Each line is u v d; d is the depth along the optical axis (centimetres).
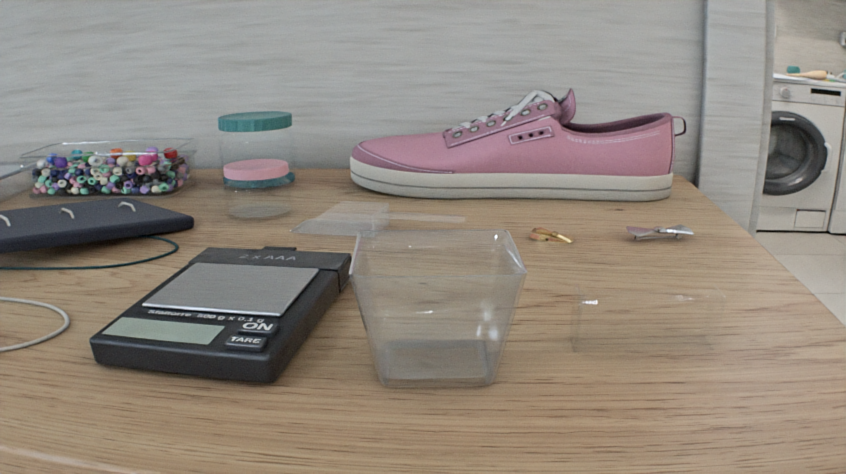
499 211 53.0
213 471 21.3
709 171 66.6
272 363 26.7
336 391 27.0
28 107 70.9
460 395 26.7
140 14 65.8
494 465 22.0
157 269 40.7
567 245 44.9
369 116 68.7
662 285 37.8
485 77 66.2
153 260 42.3
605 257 42.5
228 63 67.5
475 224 49.7
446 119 68.2
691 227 48.7
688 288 37.2
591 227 48.8
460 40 64.9
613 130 59.2
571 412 25.2
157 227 46.5
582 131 59.6
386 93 67.6
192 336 28.0
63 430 23.0
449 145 56.9
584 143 54.1
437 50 65.5
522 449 22.9
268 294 32.1
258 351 26.8
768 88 63.8
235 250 39.1
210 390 26.8
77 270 40.4
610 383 27.3
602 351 30.2
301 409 25.6
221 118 58.5
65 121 71.3
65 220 44.5
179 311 30.6
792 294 35.8
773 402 24.9
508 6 63.1
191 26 66.1
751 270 39.8
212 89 68.7
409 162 56.1
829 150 267.1
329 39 65.8
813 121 271.1
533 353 30.2
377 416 25.2
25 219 44.0
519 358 29.7
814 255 262.9
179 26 66.1
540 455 22.5
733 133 64.8
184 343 27.4
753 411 24.3
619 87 65.4
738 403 25.0
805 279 236.5
